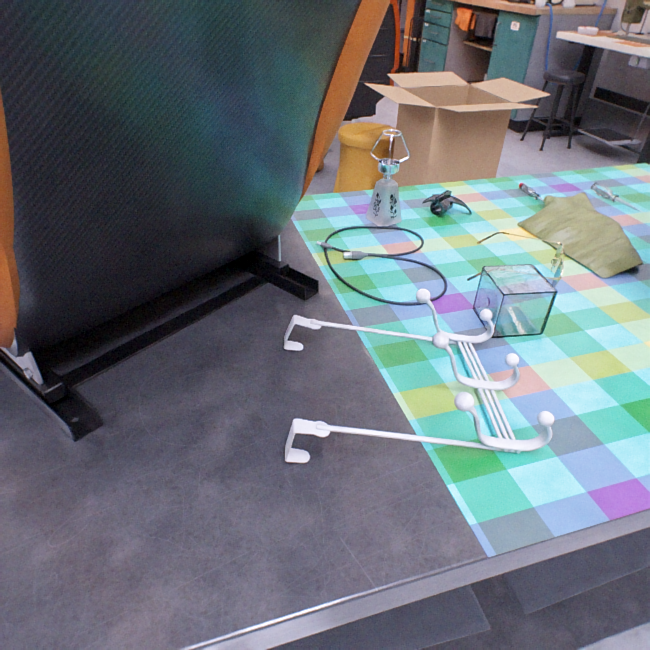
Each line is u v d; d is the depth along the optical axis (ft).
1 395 2.026
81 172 1.400
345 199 3.714
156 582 1.450
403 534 1.589
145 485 1.707
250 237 2.350
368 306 2.600
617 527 1.705
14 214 1.350
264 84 1.685
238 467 1.776
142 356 2.240
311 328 2.440
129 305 2.053
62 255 1.555
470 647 3.225
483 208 3.649
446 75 9.087
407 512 1.652
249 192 2.061
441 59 17.015
